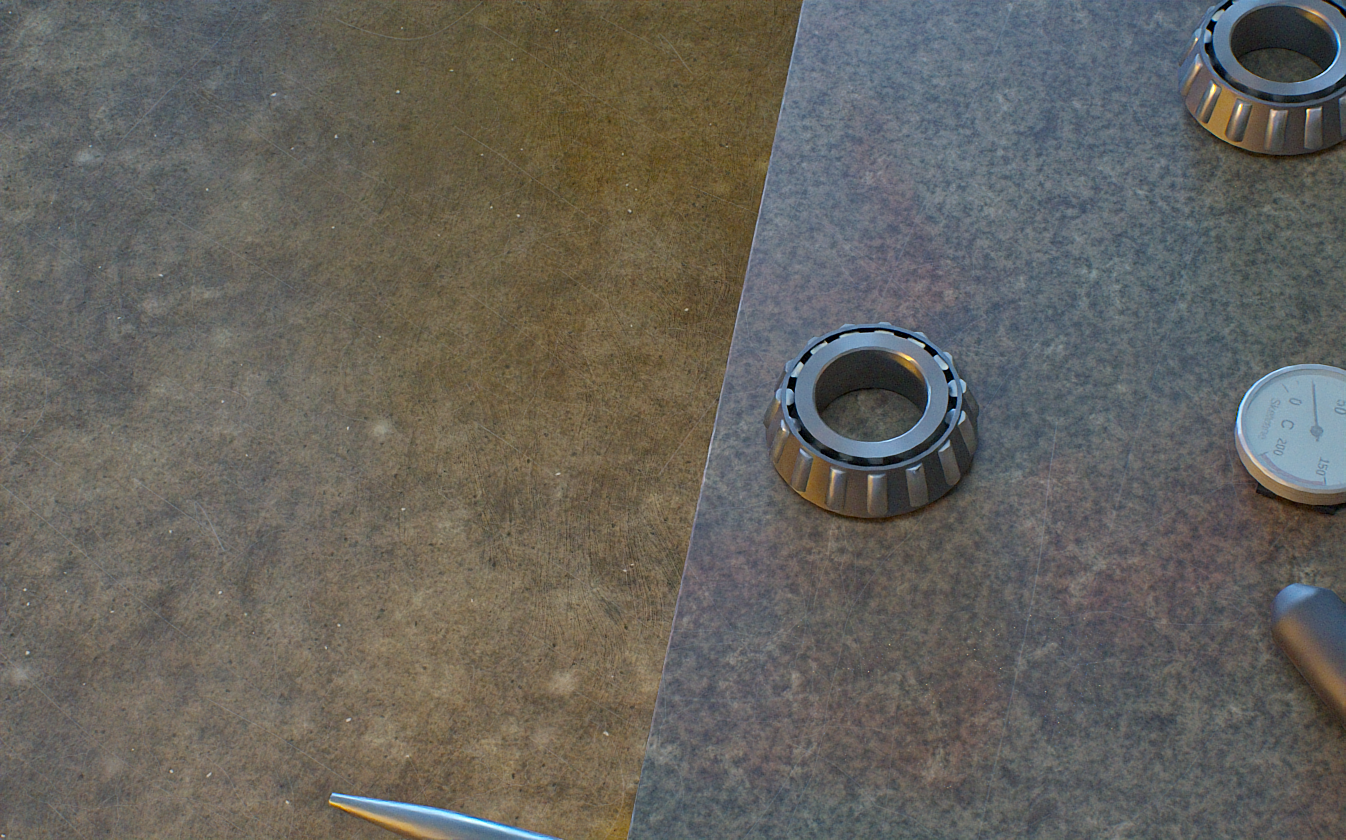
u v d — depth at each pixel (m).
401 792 1.807
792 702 0.811
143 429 2.004
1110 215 0.911
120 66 2.228
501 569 1.905
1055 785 0.787
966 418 0.842
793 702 0.811
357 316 2.051
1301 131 0.910
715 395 1.979
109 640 1.897
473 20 2.225
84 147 2.177
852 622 0.826
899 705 0.807
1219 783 0.783
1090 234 0.907
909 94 0.951
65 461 1.993
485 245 2.082
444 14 2.232
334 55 2.215
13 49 2.250
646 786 0.798
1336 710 0.778
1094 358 0.877
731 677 0.818
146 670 1.880
